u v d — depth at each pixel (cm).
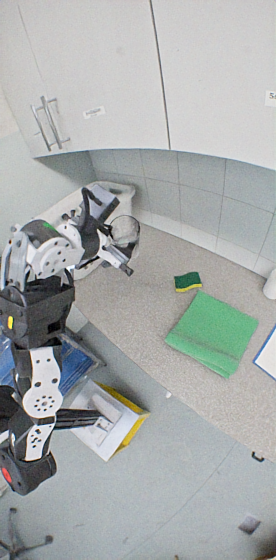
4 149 56.4
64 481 92.3
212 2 6.4
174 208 82.5
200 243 87.5
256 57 10.0
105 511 77.6
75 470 98.2
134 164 77.1
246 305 66.5
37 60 23.2
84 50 18.3
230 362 47.8
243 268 77.0
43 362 20.3
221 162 51.4
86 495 85.6
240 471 85.0
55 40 17.4
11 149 58.8
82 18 12.3
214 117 19.5
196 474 90.0
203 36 10.6
